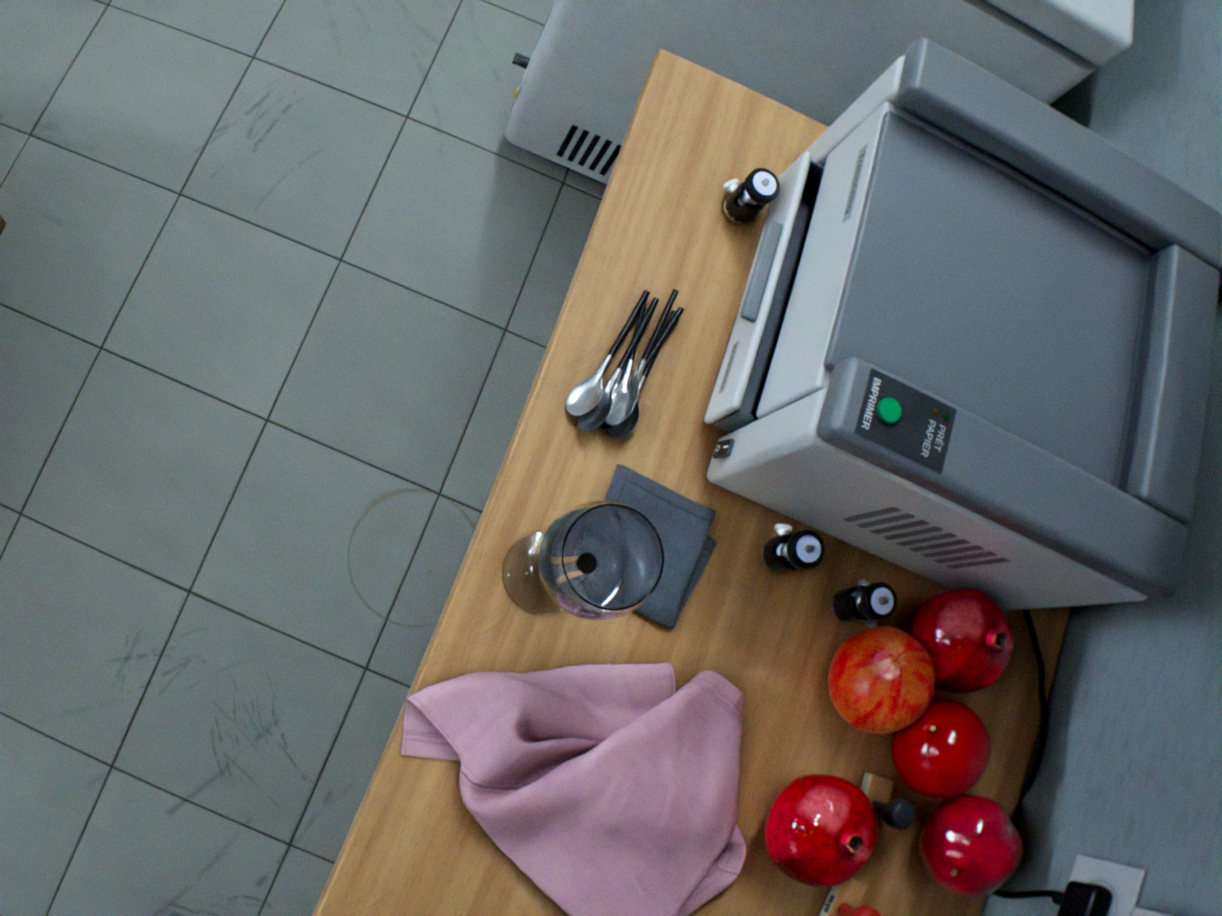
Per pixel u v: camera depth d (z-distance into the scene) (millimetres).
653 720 788
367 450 1633
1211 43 893
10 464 1600
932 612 791
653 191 930
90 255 1686
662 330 895
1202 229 698
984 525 669
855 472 688
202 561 1582
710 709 805
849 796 733
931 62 713
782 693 828
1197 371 667
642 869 772
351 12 1818
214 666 1545
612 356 880
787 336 792
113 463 1609
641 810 763
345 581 1584
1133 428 677
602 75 1420
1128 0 914
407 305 1692
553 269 1720
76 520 1585
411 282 1701
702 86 960
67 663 1534
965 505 652
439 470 1631
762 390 871
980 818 733
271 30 1801
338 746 1525
